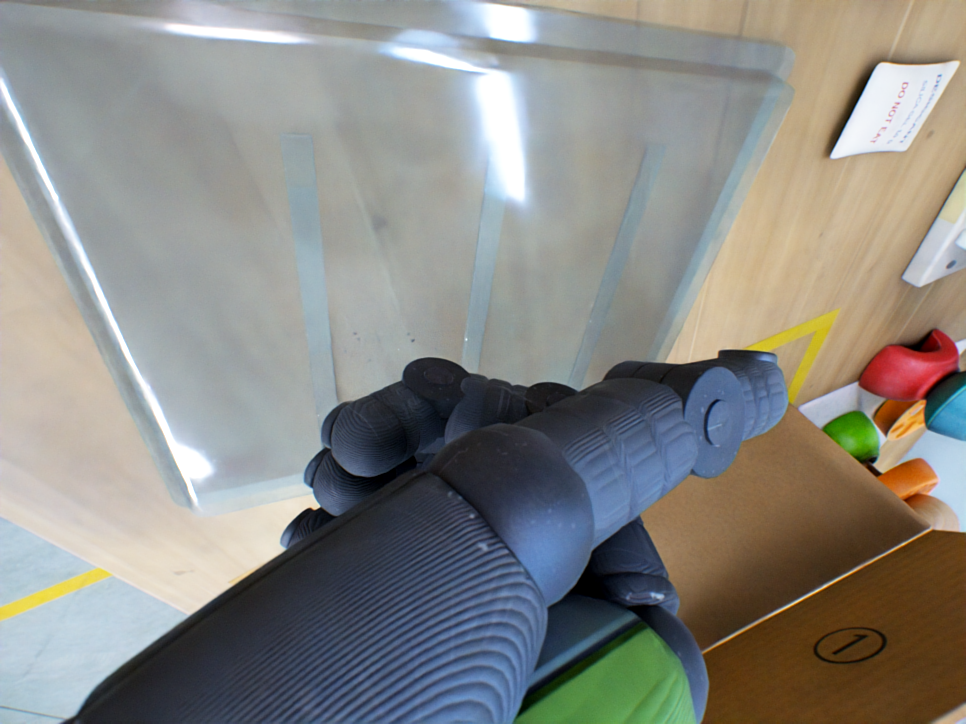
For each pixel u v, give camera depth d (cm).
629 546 6.9
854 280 32.2
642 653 5.4
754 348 33.1
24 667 153.8
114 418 18.6
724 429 7.1
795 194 24.6
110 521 21.8
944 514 41.1
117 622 156.4
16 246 13.8
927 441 67.1
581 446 5.7
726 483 30.7
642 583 6.4
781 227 25.9
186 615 168.1
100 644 160.7
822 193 25.3
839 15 18.8
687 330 28.8
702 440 6.8
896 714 15.7
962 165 28.3
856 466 29.8
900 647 18.6
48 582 133.5
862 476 29.3
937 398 38.6
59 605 141.1
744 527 28.7
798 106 21.0
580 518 5.3
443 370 9.6
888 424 49.1
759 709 18.8
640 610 6.2
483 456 5.3
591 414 6.2
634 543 7.0
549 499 5.0
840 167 24.5
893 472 42.8
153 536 23.5
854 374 42.6
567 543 5.2
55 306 15.2
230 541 25.9
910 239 31.5
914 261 32.9
